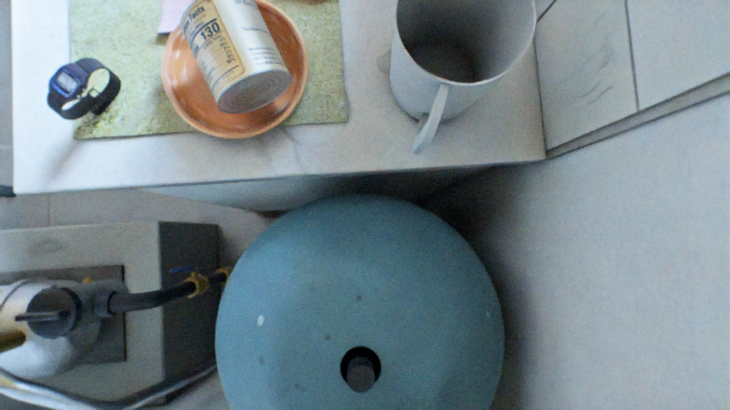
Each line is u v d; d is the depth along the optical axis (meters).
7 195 1.293
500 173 0.614
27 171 0.451
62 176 0.450
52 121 0.454
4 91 1.352
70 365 0.778
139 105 0.452
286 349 0.423
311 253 0.461
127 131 0.450
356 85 0.459
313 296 0.428
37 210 1.326
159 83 0.454
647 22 0.288
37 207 1.327
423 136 0.337
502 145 0.455
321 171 0.452
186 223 1.078
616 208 0.346
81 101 0.432
